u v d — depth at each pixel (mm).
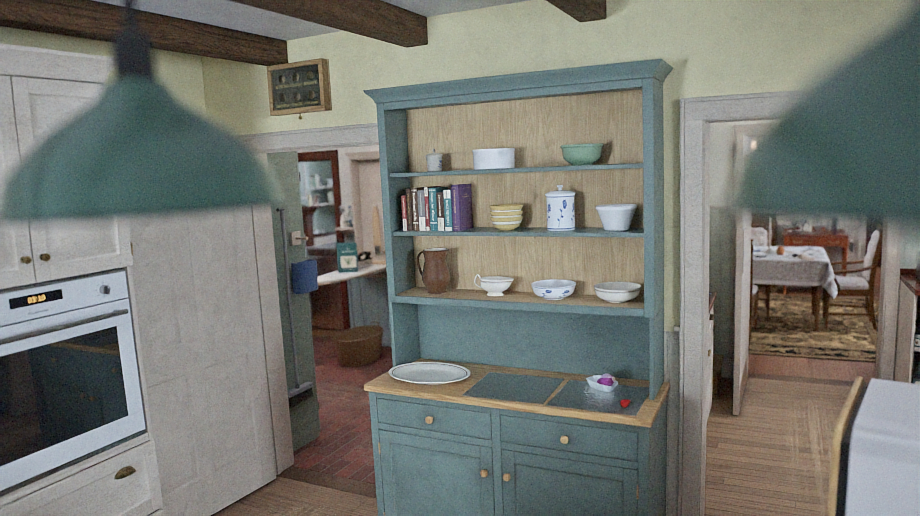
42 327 2331
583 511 2590
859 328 6617
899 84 371
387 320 6819
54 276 2355
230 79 3638
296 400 4259
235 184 744
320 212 11576
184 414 3359
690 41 2572
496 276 3002
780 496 3455
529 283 3000
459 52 3011
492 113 2954
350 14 2514
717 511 3348
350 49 3265
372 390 2932
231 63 3618
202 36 2919
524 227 2959
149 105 753
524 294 2955
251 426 3765
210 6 2649
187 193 697
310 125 3442
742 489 3557
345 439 4505
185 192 696
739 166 486
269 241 3912
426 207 2989
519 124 2906
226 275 3573
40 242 2305
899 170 346
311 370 4486
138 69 780
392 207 3057
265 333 3881
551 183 2883
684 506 2849
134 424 2689
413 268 3245
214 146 752
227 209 722
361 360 6199
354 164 6619
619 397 2642
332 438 4530
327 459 4197
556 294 2757
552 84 2573
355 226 6661
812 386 5071
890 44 404
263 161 830
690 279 2696
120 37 771
